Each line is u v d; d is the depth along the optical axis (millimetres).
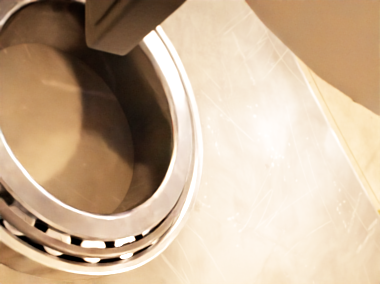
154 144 132
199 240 155
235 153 168
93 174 133
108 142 137
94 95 136
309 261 187
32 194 100
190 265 151
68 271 108
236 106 170
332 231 197
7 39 115
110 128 138
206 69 163
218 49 167
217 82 165
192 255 152
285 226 181
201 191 157
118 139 139
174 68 126
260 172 175
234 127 169
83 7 114
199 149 136
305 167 191
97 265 113
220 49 168
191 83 158
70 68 132
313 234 190
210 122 162
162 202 120
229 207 164
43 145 125
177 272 148
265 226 174
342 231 201
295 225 184
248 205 170
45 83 127
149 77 126
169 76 125
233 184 166
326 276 192
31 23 115
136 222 115
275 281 174
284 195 182
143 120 135
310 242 188
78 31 122
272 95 182
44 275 116
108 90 139
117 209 133
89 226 107
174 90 126
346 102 1631
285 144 184
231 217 164
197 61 161
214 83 165
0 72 120
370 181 1680
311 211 190
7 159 97
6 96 120
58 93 129
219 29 168
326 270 193
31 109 124
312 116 196
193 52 160
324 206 196
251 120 174
